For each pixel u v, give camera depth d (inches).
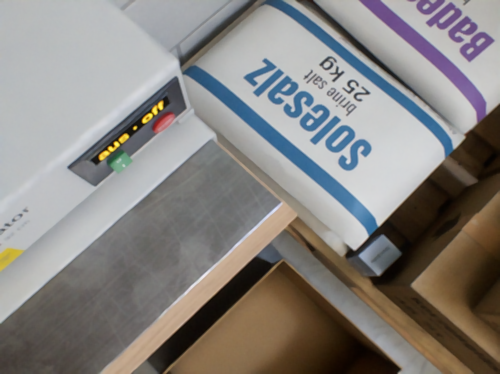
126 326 22.37
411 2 43.94
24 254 22.96
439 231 43.84
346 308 53.15
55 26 19.00
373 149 41.09
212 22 45.97
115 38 18.94
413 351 52.33
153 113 20.17
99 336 22.26
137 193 23.67
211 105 42.56
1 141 18.00
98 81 18.55
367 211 40.66
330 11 46.40
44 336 22.21
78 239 23.16
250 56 42.75
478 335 37.07
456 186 50.38
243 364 51.57
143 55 18.81
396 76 46.91
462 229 38.71
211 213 23.53
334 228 41.94
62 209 21.62
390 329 52.77
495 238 38.60
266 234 29.27
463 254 38.34
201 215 23.50
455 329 38.40
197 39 46.41
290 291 53.23
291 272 45.58
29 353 22.05
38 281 22.72
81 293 22.64
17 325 22.29
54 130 18.12
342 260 48.60
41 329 22.28
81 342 22.19
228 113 42.17
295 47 42.82
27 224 20.09
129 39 18.94
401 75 45.14
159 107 20.15
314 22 43.91
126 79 18.59
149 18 37.48
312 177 40.88
